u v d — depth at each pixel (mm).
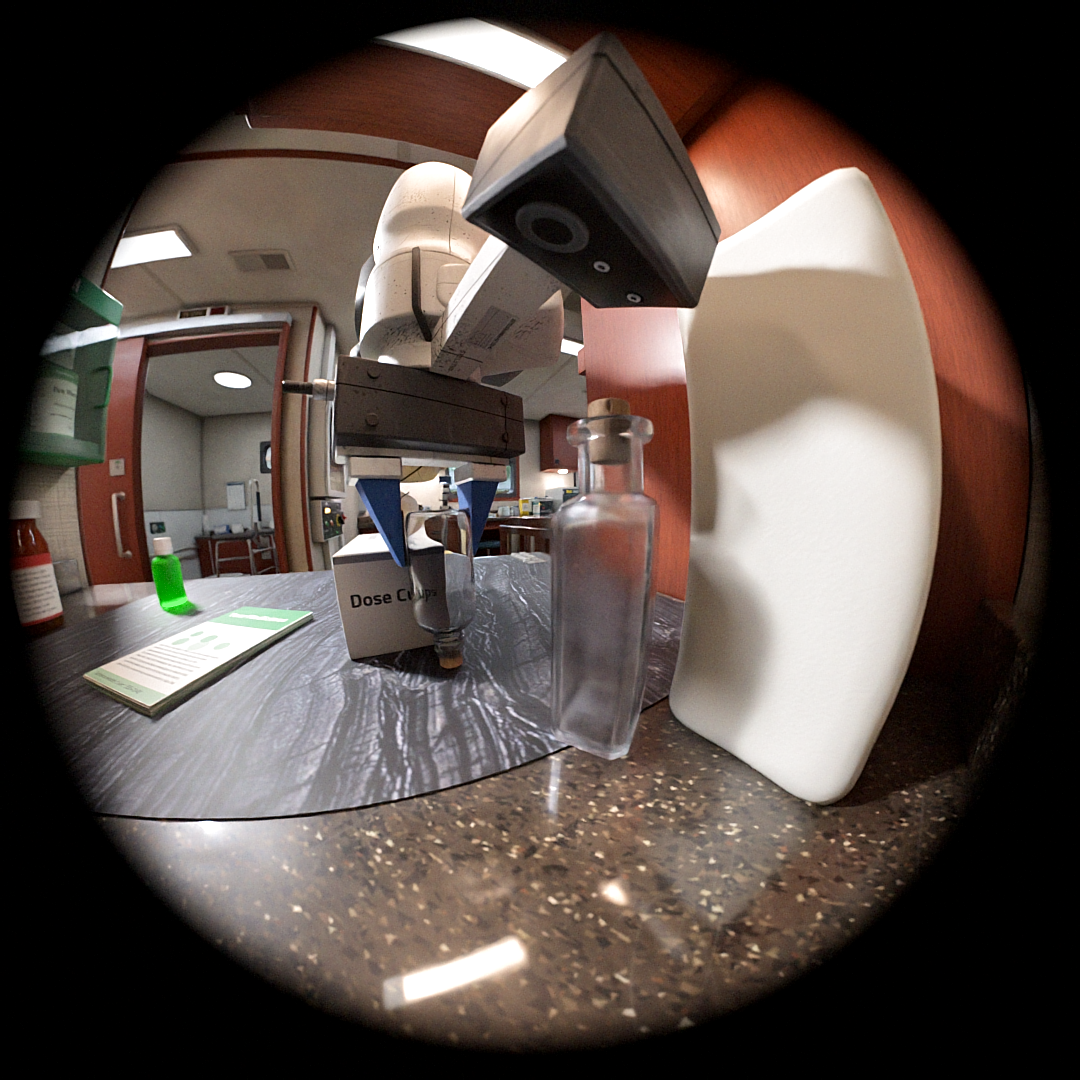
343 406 98
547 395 2572
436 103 113
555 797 74
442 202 102
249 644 143
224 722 81
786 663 66
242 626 167
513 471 3341
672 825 58
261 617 189
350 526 1934
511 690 135
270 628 171
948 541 72
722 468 84
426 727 105
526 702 126
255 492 2158
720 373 79
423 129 138
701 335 81
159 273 436
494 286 79
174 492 1517
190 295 613
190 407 1546
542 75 89
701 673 94
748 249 58
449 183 103
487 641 192
